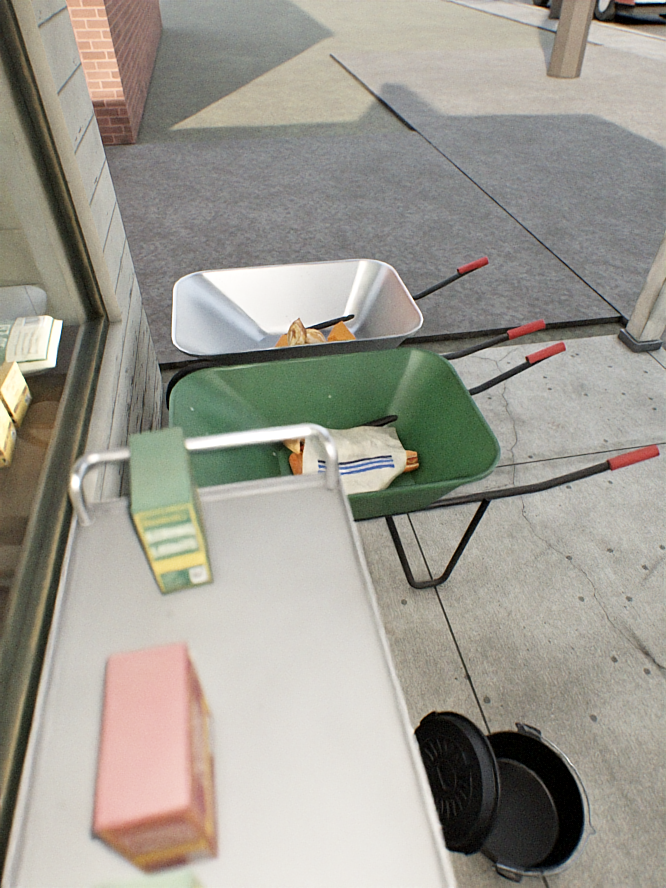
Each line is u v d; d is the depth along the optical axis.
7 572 1.144
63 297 1.785
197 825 0.503
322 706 0.710
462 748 1.272
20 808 0.608
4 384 1.409
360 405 1.844
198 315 2.080
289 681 0.734
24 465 1.370
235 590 0.833
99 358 1.670
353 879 0.582
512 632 1.703
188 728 0.516
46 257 1.693
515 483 2.159
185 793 0.472
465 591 1.807
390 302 2.172
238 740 0.680
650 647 1.670
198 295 2.173
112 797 0.470
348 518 0.914
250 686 0.728
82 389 1.516
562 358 2.787
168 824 0.484
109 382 1.623
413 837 0.609
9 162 1.509
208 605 0.815
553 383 2.634
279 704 0.712
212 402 1.715
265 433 0.960
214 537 0.905
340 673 0.742
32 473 1.350
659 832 1.328
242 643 0.772
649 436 2.363
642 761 1.441
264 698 0.717
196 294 2.168
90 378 1.553
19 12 1.312
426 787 0.625
